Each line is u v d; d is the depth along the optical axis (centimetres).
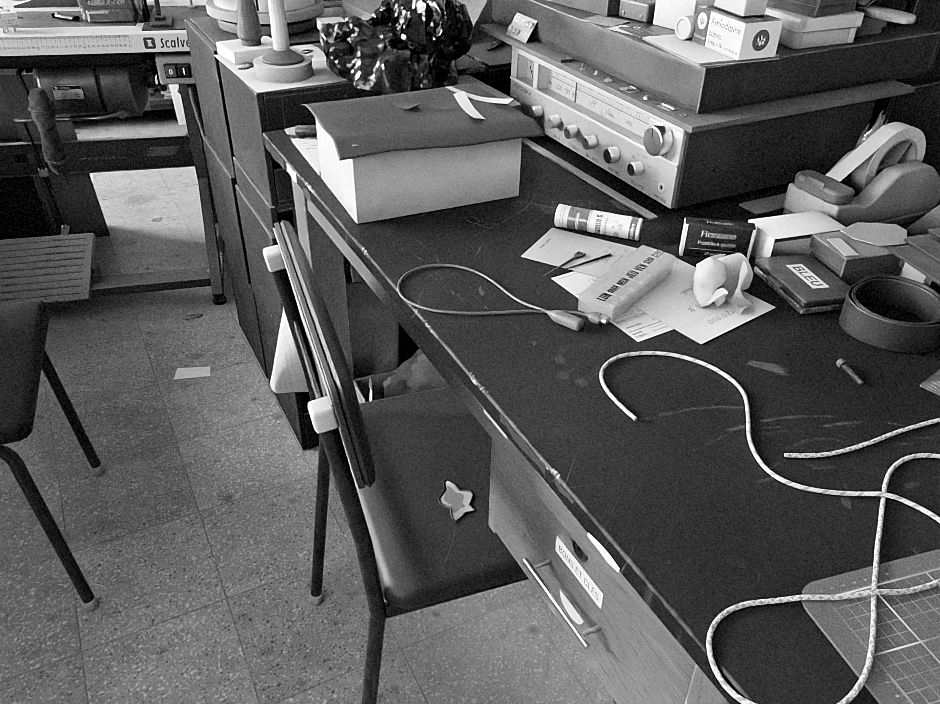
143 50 196.1
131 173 318.3
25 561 159.0
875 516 68.1
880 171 117.3
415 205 114.6
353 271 160.6
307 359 106.9
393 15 146.6
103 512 169.8
